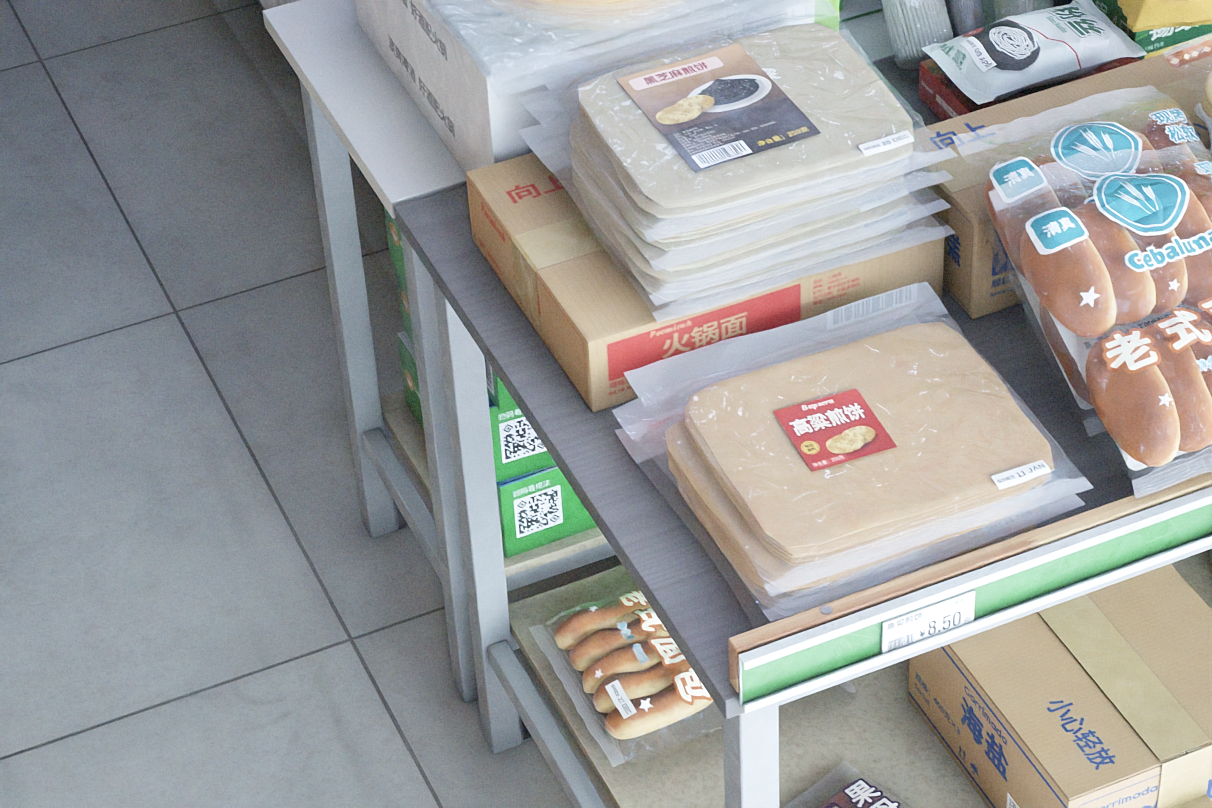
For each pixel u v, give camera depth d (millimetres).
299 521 2914
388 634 2779
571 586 2590
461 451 2396
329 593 2828
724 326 2058
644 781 2400
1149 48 2348
